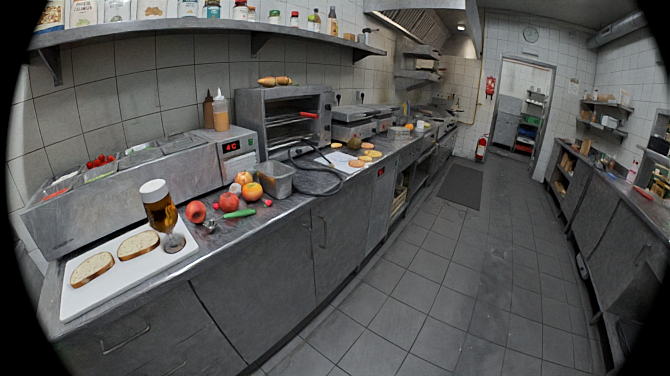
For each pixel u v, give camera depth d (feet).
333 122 4.700
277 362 2.877
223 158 2.567
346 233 3.699
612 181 3.330
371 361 3.011
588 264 3.530
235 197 2.209
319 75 5.170
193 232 1.847
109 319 0.831
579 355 1.927
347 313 3.978
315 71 5.021
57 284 0.733
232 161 2.659
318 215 2.853
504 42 9.344
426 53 7.279
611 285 2.253
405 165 5.329
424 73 7.596
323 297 3.709
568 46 6.855
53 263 0.863
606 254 2.848
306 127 4.255
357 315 3.937
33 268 0.894
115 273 1.097
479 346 2.985
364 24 5.953
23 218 0.582
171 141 2.423
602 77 5.528
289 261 2.623
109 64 1.672
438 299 4.209
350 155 4.040
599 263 3.024
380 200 4.641
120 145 2.135
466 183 9.723
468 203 8.027
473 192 8.892
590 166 4.661
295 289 2.896
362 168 3.509
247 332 2.248
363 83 6.821
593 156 5.625
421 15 7.521
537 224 6.494
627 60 3.385
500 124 15.679
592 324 2.342
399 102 9.552
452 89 12.418
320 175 3.209
